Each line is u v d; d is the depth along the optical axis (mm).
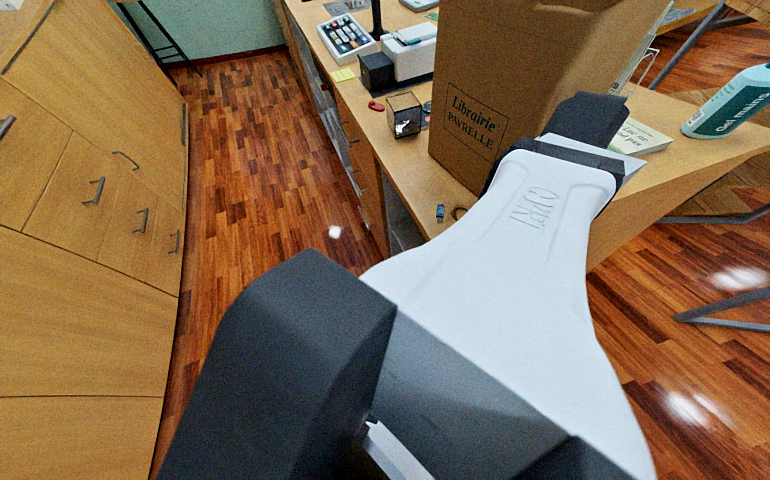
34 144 1109
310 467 58
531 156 180
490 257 83
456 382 60
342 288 60
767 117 1308
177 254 1549
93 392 957
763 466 1049
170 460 62
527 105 399
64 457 862
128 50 2104
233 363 54
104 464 937
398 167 682
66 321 954
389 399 82
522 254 87
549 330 64
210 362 57
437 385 65
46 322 911
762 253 1461
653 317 1304
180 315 1472
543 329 64
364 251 1617
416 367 67
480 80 448
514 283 75
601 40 333
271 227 1786
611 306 1338
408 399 75
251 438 52
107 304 1084
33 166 1068
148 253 1355
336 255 1615
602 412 52
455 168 621
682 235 1538
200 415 58
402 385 74
